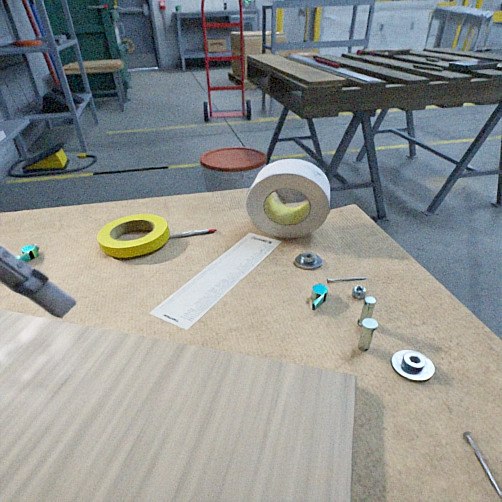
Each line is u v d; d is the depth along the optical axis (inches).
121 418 15.00
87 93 139.21
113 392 16.03
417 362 17.33
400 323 19.88
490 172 72.83
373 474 13.58
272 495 12.46
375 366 17.59
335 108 56.42
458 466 13.72
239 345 18.95
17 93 122.13
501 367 16.88
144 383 16.37
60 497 12.62
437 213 76.58
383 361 17.82
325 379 16.23
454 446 14.34
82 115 158.91
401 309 20.75
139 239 25.92
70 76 174.31
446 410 15.60
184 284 23.29
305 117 56.47
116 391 16.07
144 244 25.48
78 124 112.84
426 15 286.28
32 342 18.63
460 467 13.69
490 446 14.29
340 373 16.47
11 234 29.33
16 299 22.60
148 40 272.48
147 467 13.36
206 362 17.22
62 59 169.64
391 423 15.20
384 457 14.07
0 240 28.60
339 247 26.24
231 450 13.77
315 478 12.87
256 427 14.49
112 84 182.09
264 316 20.66
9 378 16.83
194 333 19.75
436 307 20.36
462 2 274.17
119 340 18.55
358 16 278.66
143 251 25.74
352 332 19.45
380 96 56.48
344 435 14.11
